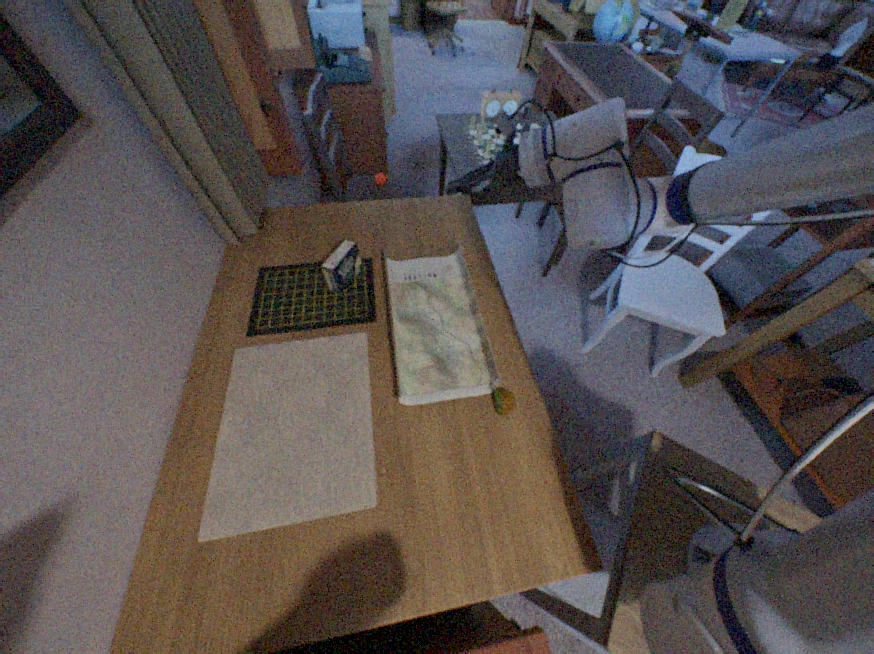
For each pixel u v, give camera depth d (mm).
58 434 412
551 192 1523
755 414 1614
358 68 2013
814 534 260
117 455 492
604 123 491
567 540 538
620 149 484
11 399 367
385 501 557
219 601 473
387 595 486
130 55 521
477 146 1577
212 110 696
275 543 516
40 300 410
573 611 630
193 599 472
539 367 1705
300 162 1048
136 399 540
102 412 476
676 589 361
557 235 2322
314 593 483
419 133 3072
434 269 872
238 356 696
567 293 2011
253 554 506
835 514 253
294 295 798
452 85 3765
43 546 380
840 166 310
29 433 381
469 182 627
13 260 385
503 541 533
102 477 464
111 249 525
